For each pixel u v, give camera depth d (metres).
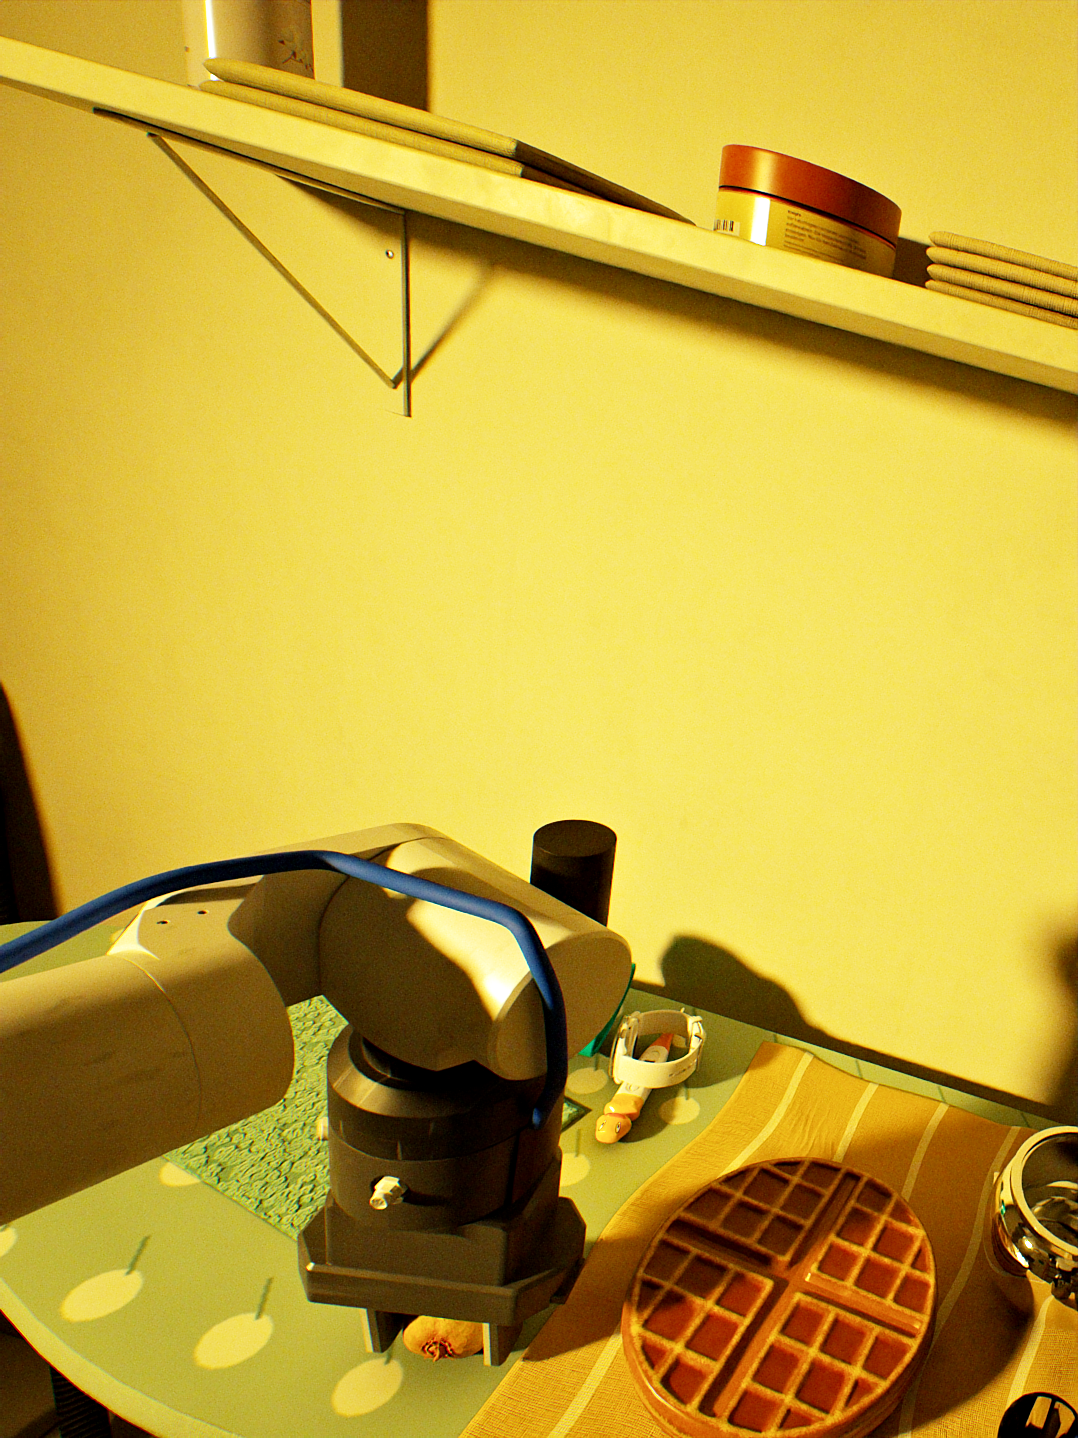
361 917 0.335
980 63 0.531
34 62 0.415
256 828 0.802
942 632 0.650
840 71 0.542
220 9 0.497
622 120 0.569
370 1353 0.446
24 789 0.826
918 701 0.670
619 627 0.685
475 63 0.570
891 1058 0.784
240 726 0.767
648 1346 0.449
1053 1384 0.519
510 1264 0.403
